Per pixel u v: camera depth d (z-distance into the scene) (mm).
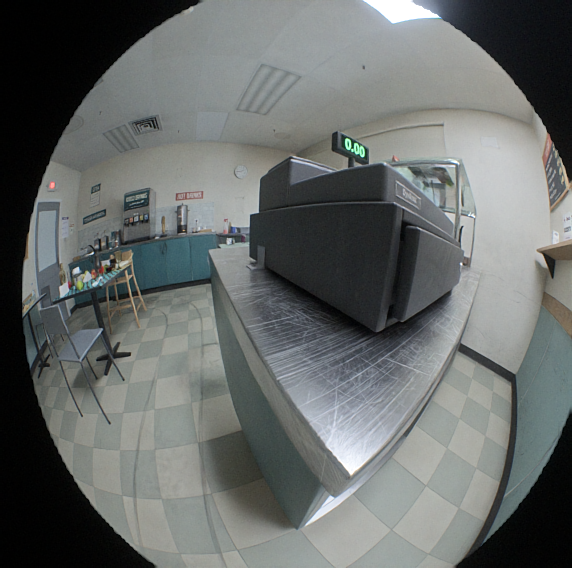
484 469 351
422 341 145
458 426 749
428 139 1367
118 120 625
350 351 133
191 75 735
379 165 131
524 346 762
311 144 3209
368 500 498
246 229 3393
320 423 77
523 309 800
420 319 187
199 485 480
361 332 159
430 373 106
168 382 1027
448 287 239
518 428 339
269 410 142
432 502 367
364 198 154
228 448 728
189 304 2283
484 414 731
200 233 2729
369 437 69
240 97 1466
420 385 97
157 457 505
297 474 116
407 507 402
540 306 577
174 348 1395
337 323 173
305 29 440
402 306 140
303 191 236
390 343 143
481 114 586
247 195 3547
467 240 1350
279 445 142
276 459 175
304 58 855
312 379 106
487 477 283
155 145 1936
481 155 877
